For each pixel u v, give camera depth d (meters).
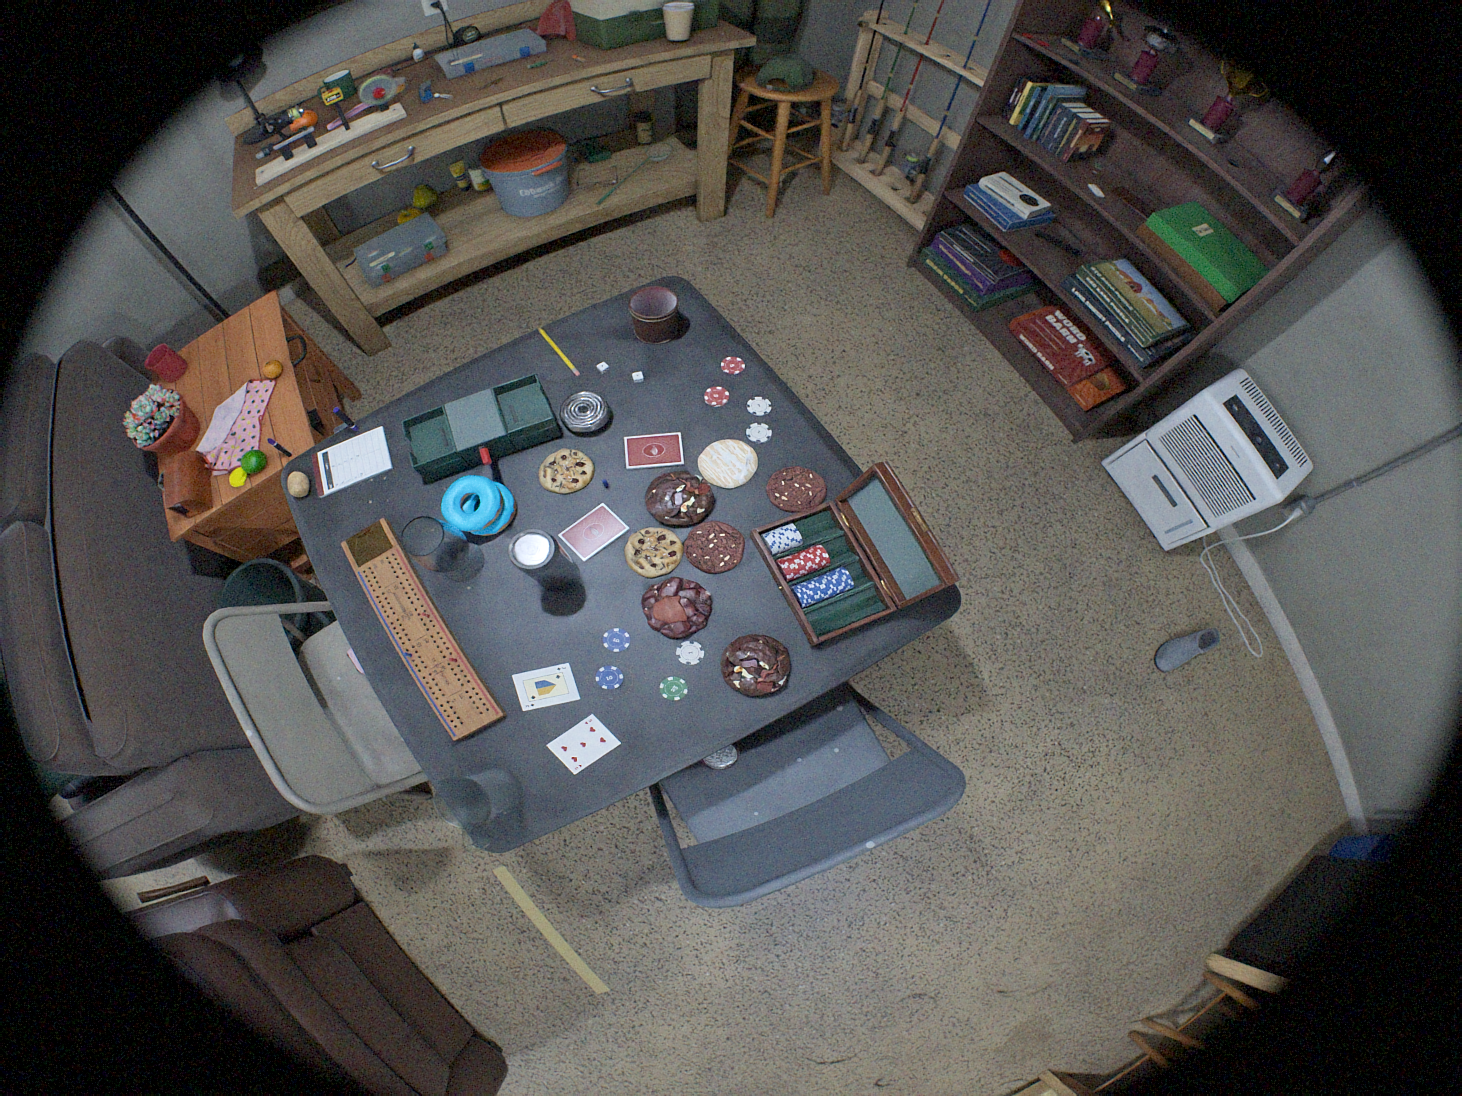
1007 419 1.915
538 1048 1.255
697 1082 1.243
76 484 0.922
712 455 1.039
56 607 0.817
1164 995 1.327
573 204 1.849
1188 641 1.659
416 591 0.942
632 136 1.985
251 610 0.958
